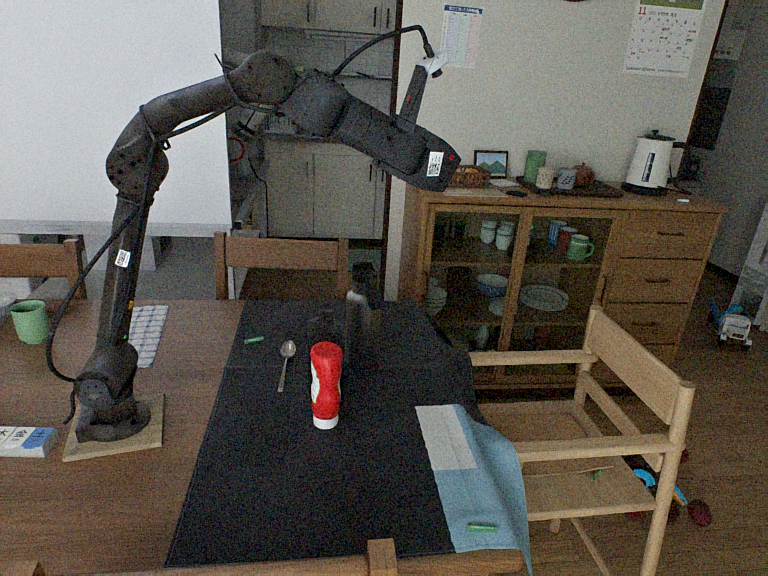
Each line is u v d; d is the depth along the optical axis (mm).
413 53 1989
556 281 2464
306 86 684
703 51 2113
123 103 1766
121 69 1723
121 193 738
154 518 728
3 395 957
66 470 799
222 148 1869
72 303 1319
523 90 2095
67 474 791
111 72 1722
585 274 2213
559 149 2215
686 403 955
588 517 1686
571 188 1966
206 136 1845
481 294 2128
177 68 1743
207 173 1899
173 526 718
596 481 1106
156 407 939
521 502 873
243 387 1031
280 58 658
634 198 1977
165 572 523
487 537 734
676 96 2179
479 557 704
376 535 726
